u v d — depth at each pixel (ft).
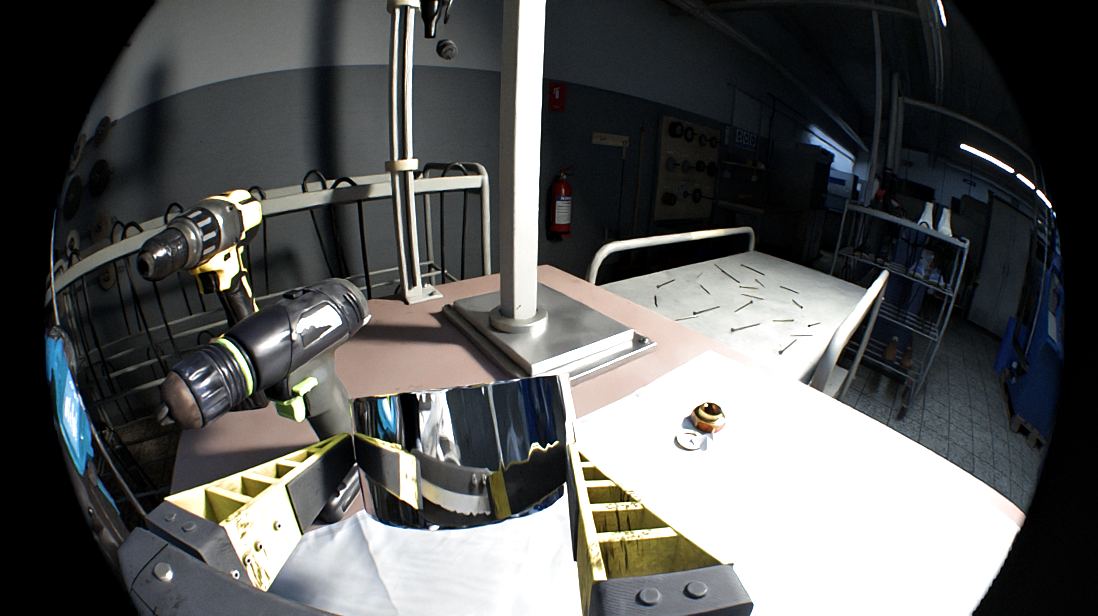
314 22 4.266
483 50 6.303
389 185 2.242
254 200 1.307
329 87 4.985
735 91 11.402
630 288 2.926
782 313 2.601
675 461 1.143
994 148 11.898
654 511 0.299
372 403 0.412
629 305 2.349
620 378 1.596
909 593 0.532
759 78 12.270
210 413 0.506
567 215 8.487
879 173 6.416
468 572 0.775
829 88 17.628
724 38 10.211
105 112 1.970
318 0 4.090
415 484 0.382
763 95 12.837
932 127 9.942
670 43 8.959
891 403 6.001
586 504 0.316
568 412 0.504
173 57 2.793
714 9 7.489
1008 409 4.776
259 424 1.147
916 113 16.679
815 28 11.453
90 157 2.093
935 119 8.590
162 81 2.867
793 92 14.497
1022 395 3.839
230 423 1.117
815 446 1.161
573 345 1.649
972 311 10.070
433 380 1.523
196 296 4.735
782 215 12.549
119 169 2.882
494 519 0.383
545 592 0.739
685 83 9.910
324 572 0.700
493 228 8.088
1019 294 7.383
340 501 0.864
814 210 13.967
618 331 1.789
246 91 4.106
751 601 0.180
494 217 7.999
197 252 0.878
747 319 2.467
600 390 1.512
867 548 0.732
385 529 0.857
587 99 8.190
